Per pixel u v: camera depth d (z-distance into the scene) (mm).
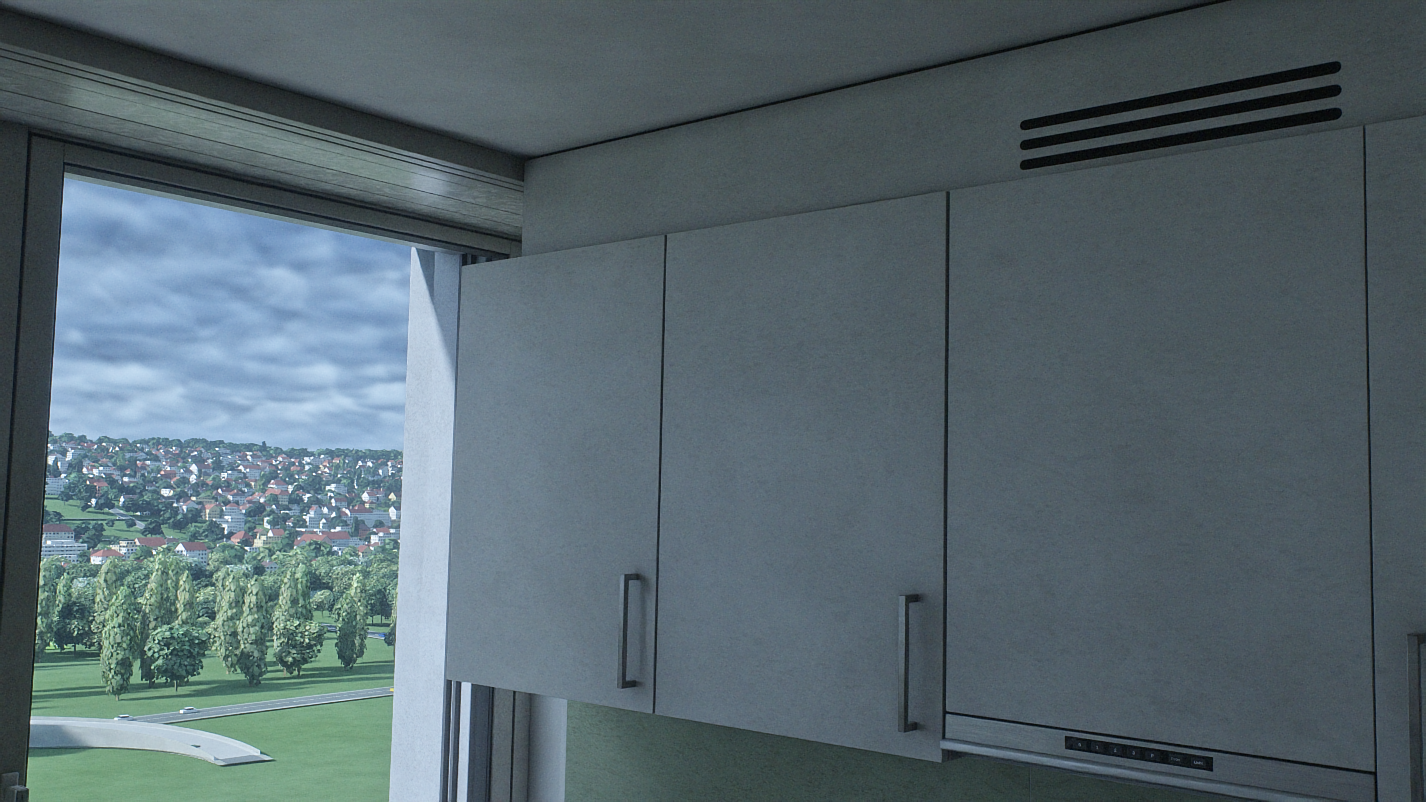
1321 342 1657
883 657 2041
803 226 2206
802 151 2245
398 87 2267
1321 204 1669
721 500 2279
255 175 2763
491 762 3235
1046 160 1969
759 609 2207
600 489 2474
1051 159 1963
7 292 2388
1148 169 1821
